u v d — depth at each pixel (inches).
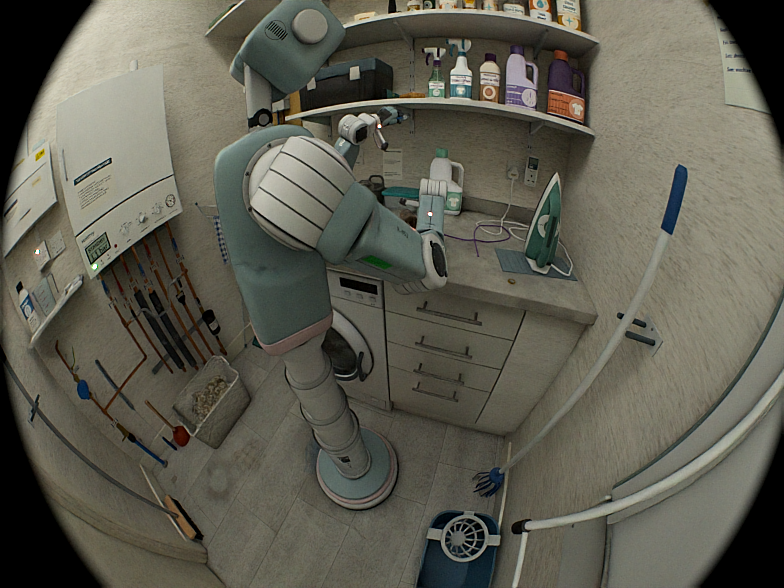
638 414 9.87
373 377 42.31
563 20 14.41
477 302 26.20
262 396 49.43
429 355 33.64
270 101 9.09
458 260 27.67
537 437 20.97
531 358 27.43
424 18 20.42
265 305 11.14
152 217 23.75
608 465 11.00
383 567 23.76
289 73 7.67
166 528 13.51
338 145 19.76
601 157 19.70
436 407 40.80
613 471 10.06
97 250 13.84
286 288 11.67
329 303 14.43
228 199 8.12
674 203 6.33
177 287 35.65
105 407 15.84
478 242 31.63
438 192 18.48
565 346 24.60
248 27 27.47
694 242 6.46
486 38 24.31
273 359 58.68
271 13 5.17
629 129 12.76
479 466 38.29
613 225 17.96
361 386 45.93
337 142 19.76
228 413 40.02
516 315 25.20
